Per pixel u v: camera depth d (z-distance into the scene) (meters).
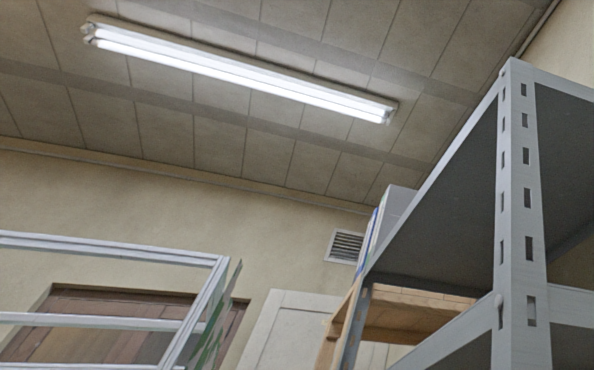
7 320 1.007
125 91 1.939
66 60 1.802
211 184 2.386
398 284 1.085
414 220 0.882
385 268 1.068
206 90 1.938
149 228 2.137
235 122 2.103
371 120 1.960
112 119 2.079
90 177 2.180
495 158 0.720
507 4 1.602
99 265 1.976
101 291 1.974
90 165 2.214
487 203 0.831
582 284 0.852
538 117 0.643
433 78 1.883
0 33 1.700
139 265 2.030
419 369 0.469
